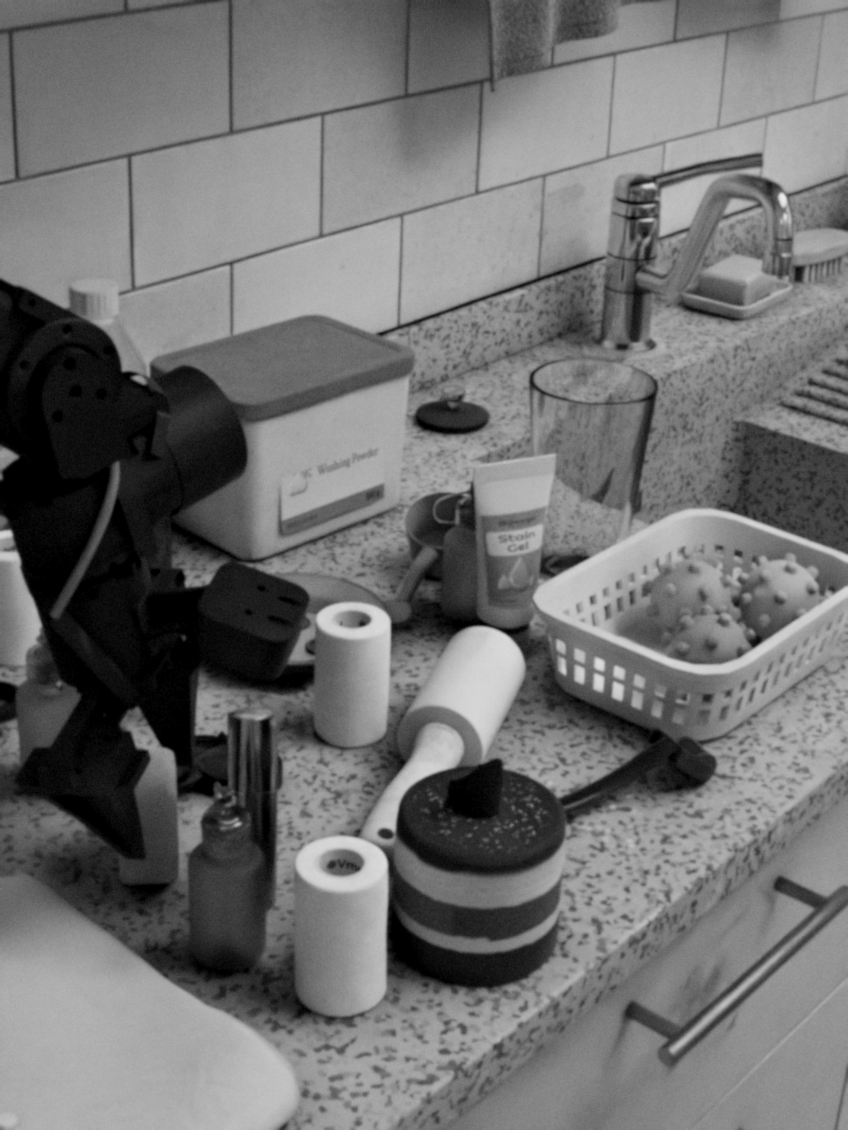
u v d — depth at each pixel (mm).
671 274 1633
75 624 845
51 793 833
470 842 870
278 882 961
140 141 1285
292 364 1305
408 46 1473
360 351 1335
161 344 1365
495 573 1164
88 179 1260
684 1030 986
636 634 1213
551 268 1728
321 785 1045
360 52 1431
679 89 1801
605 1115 1032
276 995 879
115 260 1303
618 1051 1017
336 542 1331
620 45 1699
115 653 860
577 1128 1008
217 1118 771
